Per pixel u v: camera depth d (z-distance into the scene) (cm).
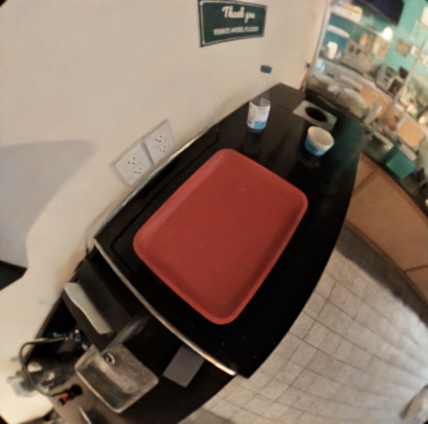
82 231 34.1
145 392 29.1
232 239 36.2
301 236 37.6
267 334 28.8
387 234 107.9
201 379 32.5
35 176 17.9
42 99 12.5
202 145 50.1
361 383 68.8
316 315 110.9
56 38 7.6
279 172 45.4
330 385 77.3
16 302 18.8
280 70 65.6
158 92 30.1
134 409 25.2
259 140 50.9
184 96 36.7
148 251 34.8
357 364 81.8
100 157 28.8
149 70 24.6
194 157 48.0
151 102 30.6
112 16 11.1
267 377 90.7
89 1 6.2
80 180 27.3
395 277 113.9
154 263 32.7
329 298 115.9
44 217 22.9
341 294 116.0
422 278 86.7
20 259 19.4
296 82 95.6
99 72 17.5
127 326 27.8
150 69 24.6
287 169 45.9
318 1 35.4
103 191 34.3
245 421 69.2
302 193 38.6
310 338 102.7
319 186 43.5
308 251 36.0
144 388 30.8
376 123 74.2
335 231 37.7
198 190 41.5
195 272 33.4
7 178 12.9
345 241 136.5
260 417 70.4
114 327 26.6
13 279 15.9
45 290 28.3
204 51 30.1
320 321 108.2
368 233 127.4
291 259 35.4
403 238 93.5
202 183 42.2
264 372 93.1
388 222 100.6
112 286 33.2
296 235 37.8
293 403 74.5
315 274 33.6
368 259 126.7
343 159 48.3
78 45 11.3
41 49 7.0
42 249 24.7
